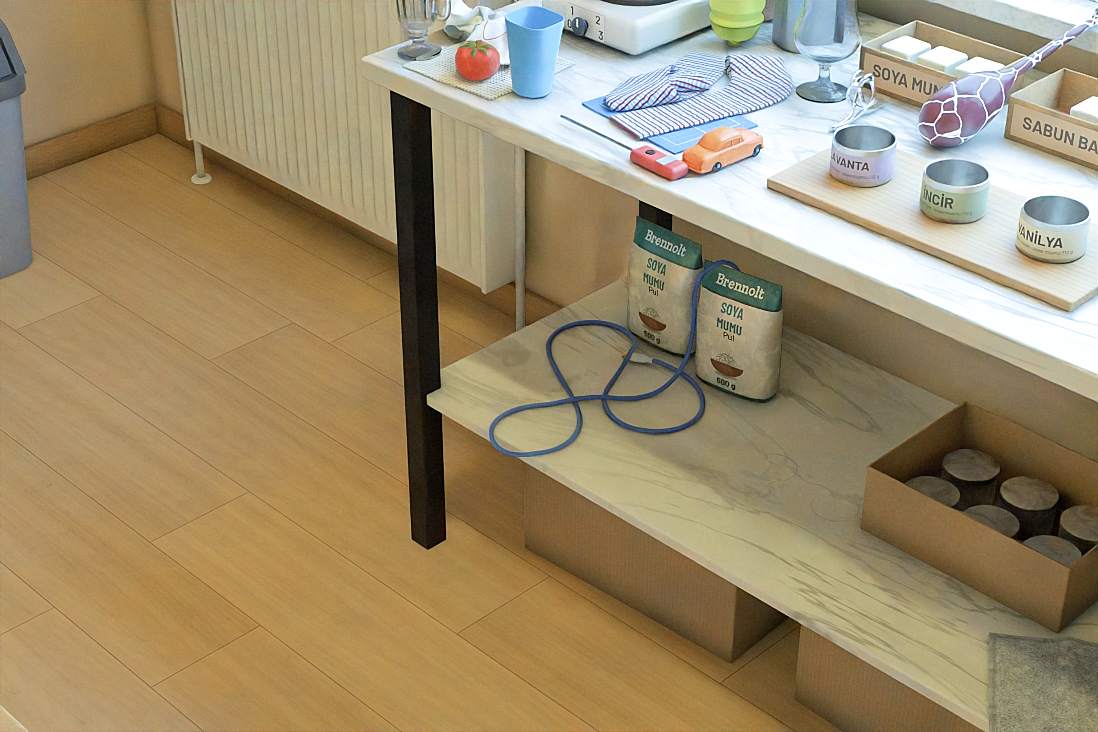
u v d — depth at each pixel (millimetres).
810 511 2491
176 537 2905
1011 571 2294
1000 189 2113
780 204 2108
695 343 2808
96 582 2811
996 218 2053
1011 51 2342
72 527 2927
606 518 2713
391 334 3421
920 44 2377
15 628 2721
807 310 2929
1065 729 2121
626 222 3158
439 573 2829
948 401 2717
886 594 2343
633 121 2279
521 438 2637
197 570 2835
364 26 3270
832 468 2575
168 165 4016
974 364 2726
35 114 3921
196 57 3702
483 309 3497
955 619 2302
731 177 2166
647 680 2625
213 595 2784
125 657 2667
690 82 2344
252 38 3534
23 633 2711
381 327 3442
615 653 2673
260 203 3864
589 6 2477
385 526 2928
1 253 3569
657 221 2970
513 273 3334
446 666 2650
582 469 2573
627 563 2721
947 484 2447
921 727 2412
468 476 3042
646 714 2566
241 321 3460
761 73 2391
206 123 3773
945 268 1983
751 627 2658
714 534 2448
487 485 3021
